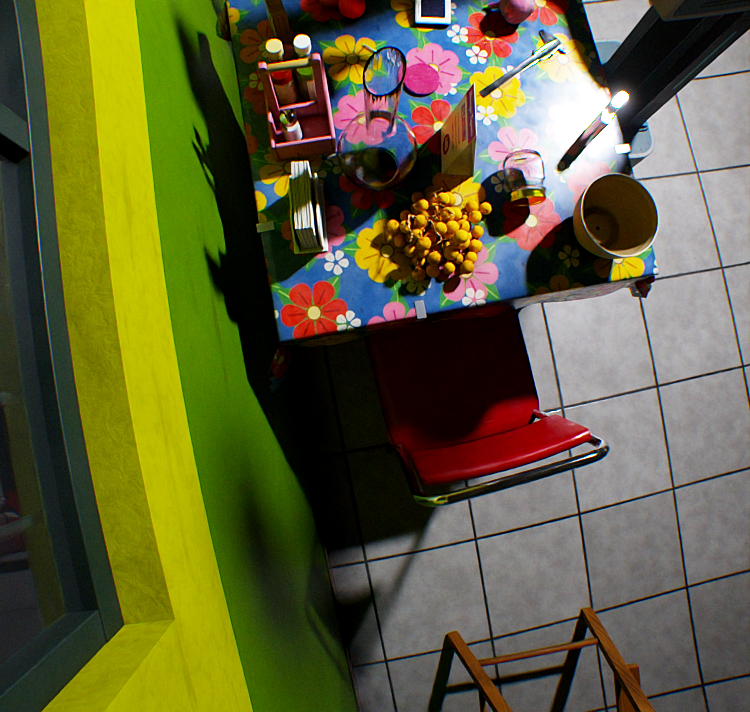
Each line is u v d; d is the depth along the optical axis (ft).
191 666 1.455
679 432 5.396
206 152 3.061
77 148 1.497
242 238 3.876
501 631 5.283
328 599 4.676
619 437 5.390
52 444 1.340
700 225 5.510
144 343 1.660
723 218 5.517
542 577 5.314
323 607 4.275
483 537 5.332
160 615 1.432
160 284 1.911
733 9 2.700
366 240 2.981
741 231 5.511
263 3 3.053
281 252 2.974
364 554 5.317
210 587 1.788
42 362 1.350
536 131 3.021
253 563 2.430
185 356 2.061
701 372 5.429
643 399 5.411
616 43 4.753
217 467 2.202
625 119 4.548
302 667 2.940
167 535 1.529
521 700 5.245
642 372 5.424
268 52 2.444
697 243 5.499
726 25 3.185
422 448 3.895
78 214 1.487
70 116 1.502
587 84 3.041
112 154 1.602
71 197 1.489
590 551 5.329
